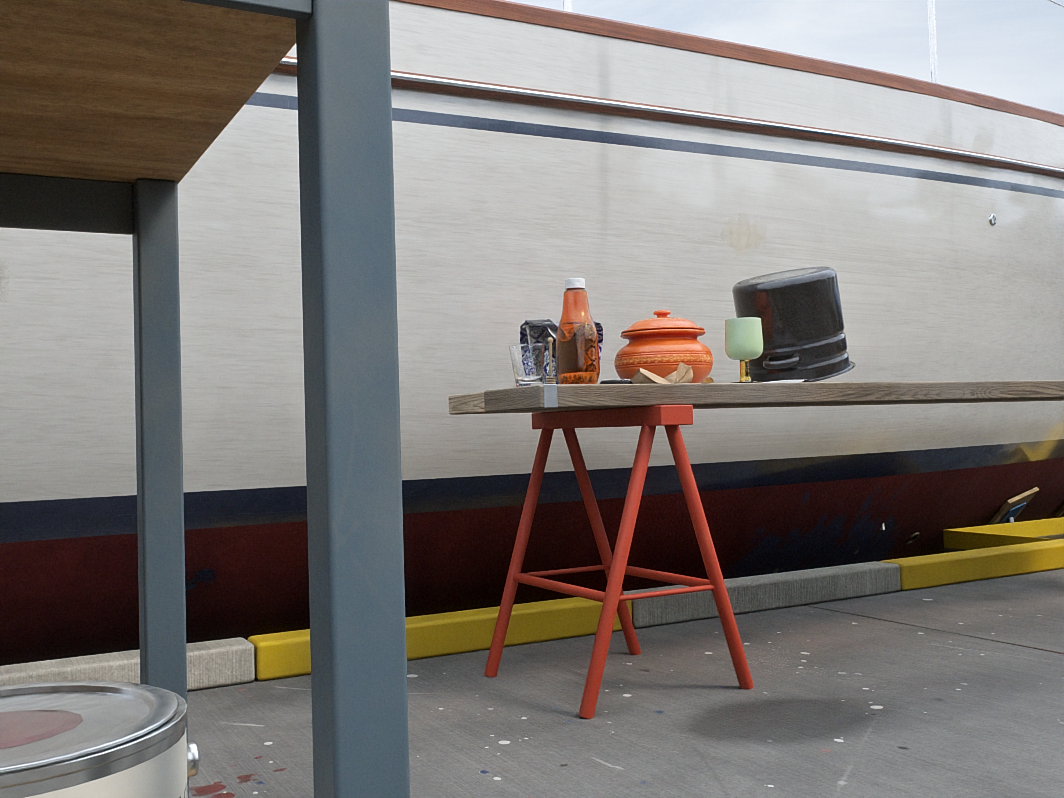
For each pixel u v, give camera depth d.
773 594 3.160
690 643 2.713
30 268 2.182
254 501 2.545
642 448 2.130
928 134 3.661
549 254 2.798
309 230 0.434
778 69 3.248
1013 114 4.022
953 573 3.530
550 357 2.278
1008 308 4.035
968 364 3.928
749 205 3.165
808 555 3.921
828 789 1.609
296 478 2.574
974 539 4.405
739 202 3.143
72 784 0.429
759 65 3.204
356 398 0.423
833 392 2.350
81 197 0.845
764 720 1.992
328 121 0.423
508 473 2.883
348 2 0.429
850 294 3.437
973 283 3.852
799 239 3.286
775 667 2.419
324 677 0.423
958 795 1.567
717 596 2.208
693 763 1.753
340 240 0.423
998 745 1.798
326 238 0.421
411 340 2.626
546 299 2.806
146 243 0.847
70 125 0.705
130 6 0.515
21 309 2.183
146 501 0.838
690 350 2.396
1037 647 2.542
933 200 3.670
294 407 2.511
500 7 2.725
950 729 1.898
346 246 0.424
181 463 0.853
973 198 3.824
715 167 3.092
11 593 2.379
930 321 3.711
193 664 2.362
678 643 2.718
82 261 2.229
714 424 3.221
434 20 2.634
